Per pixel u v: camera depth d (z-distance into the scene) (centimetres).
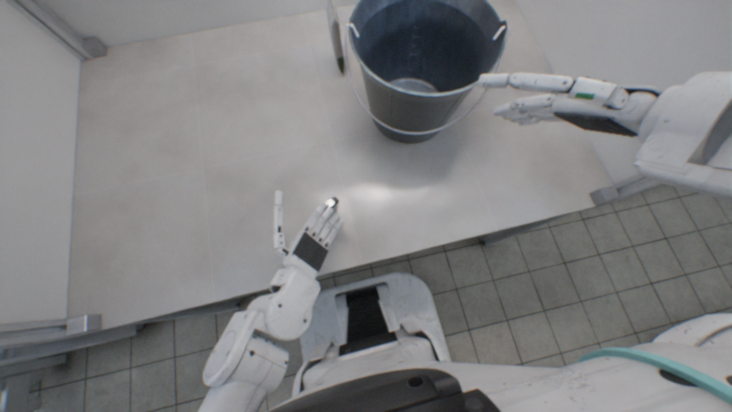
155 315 59.2
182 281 61.3
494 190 68.5
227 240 64.0
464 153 71.3
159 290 60.7
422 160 70.6
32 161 59.4
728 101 18.7
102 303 59.7
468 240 138.1
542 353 123.8
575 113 27.7
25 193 56.7
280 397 117.5
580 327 127.2
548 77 24.7
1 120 55.6
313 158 70.3
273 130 72.5
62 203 63.6
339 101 75.4
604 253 137.2
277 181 68.4
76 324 55.1
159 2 72.4
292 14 83.8
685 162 20.6
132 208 65.9
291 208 66.5
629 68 59.7
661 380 8.5
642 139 24.5
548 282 132.8
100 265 62.0
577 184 69.3
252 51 79.8
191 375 119.4
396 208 66.8
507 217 66.6
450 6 58.7
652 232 140.6
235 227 64.9
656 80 55.5
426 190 68.3
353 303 83.2
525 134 73.2
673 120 21.1
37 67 65.4
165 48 79.7
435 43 66.6
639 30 56.3
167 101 74.6
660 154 21.9
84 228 64.4
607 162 69.6
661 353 9.8
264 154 70.5
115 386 117.8
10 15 62.1
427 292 94.1
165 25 78.0
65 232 62.7
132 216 65.3
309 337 89.5
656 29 53.6
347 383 14.3
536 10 79.7
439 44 66.3
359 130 72.9
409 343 35.5
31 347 78.3
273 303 39.8
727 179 18.3
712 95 19.4
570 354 123.9
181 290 60.7
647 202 145.2
